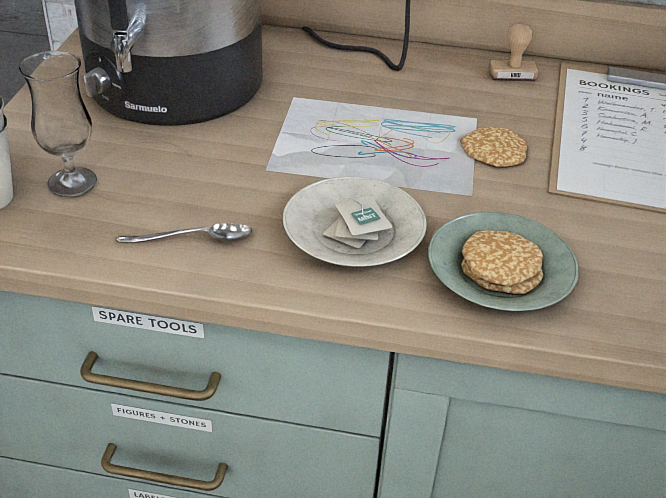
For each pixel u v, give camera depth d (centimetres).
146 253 87.7
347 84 115.4
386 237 90.3
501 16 120.7
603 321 82.6
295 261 87.6
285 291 84.1
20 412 104.3
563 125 108.8
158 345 91.8
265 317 83.3
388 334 81.8
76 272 85.1
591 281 86.9
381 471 98.9
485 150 102.5
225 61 103.1
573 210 95.9
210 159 100.8
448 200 96.4
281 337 87.6
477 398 87.6
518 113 111.3
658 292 86.0
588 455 90.8
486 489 97.6
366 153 102.9
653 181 100.1
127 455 106.0
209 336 89.5
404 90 114.7
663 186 99.4
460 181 99.3
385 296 84.1
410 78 117.2
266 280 85.3
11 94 282.4
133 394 98.0
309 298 83.5
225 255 87.9
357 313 82.2
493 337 80.4
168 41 98.4
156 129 105.3
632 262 89.4
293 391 92.7
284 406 94.6
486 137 104.5
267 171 99.4
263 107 110.1
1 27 318.5
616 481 92.7
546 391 85.2
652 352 79.7
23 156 99.9
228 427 98.8
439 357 82.6
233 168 99.6
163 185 96.6
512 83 117.3
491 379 85.5
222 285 84.5
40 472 112.2
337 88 114.4
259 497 106.7
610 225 94.1
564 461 92.1
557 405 86.2
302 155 102.1
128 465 107.4
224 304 83.2
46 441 107.3
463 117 110.0
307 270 86.6
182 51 99.5
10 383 100.9
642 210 96.4
